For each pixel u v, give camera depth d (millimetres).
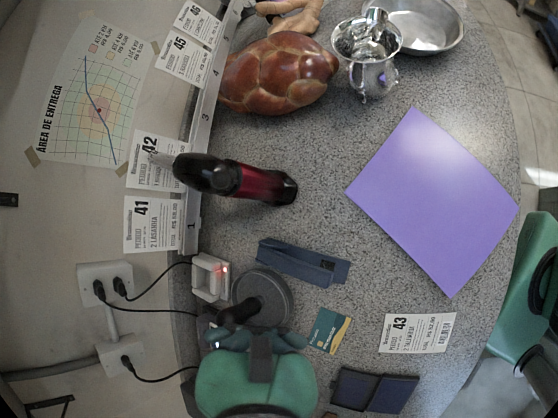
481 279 178
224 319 232
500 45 600
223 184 164
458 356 169
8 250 107
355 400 226
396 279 242
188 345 379
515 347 126
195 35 250
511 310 157
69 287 212
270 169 348
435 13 199
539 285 130
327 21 315
